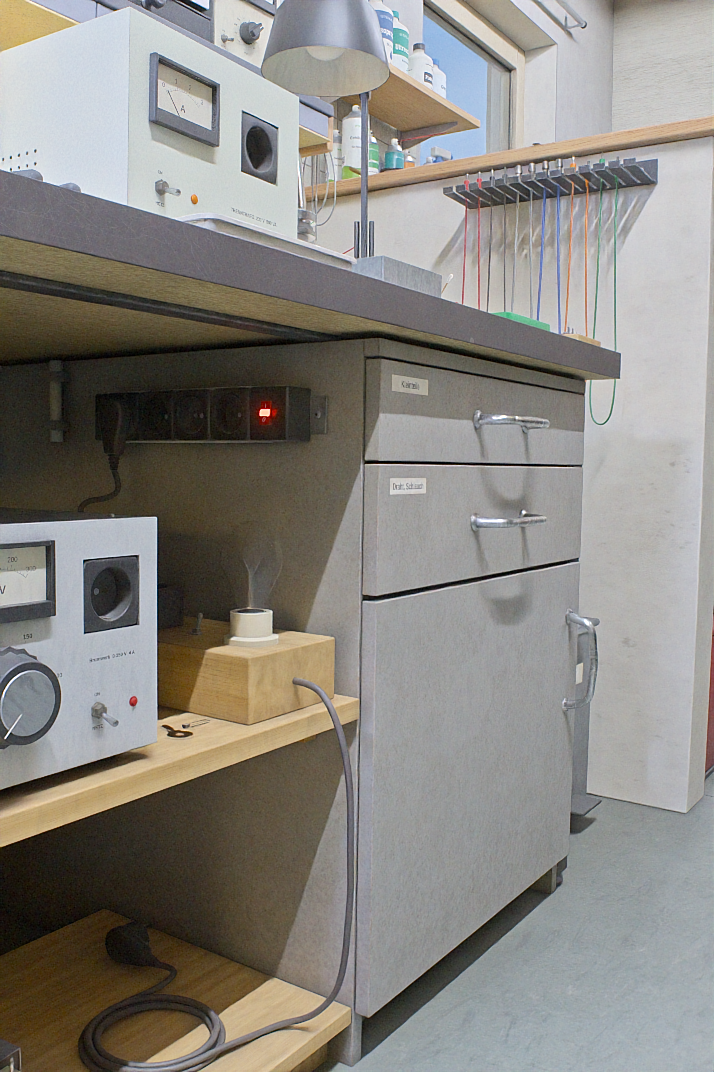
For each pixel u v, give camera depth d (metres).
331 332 0.958
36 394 1.235
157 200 0.763
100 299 0.739
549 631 1.317
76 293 0.713
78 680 0.695
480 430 1.118
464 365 1.080
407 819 1.032
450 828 1.114
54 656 0.677
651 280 1.755
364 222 1.547
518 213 1.895
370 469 0.953
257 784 1.057
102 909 1.208
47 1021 0.957
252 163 0.886
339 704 0.944
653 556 1.782
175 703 0.911
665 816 1.760
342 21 1.055
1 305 0.808
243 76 0.841
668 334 1.743
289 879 1.038
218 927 1.103
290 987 1.035
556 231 1.853
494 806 1.207
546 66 3.674
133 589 0.735
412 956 1.059
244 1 1.513
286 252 0.764
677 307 1.731
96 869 1.220
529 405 1.224
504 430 1.169
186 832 1.123
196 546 1.089
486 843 1.195
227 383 1.050
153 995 0.988
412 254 2.036
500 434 1.161
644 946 1.273
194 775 0.778
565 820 1.409
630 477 1.798
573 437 1.349
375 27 1.086
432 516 1.038
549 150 1.825
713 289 1.721
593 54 3.940
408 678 1.016
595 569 1.847
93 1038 0.915
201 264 0.687
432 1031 1.074
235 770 1.074
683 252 1.719
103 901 1.216
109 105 0.741
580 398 1.362
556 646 1.341
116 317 0.873
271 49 1.079
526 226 1.887
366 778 0.976
